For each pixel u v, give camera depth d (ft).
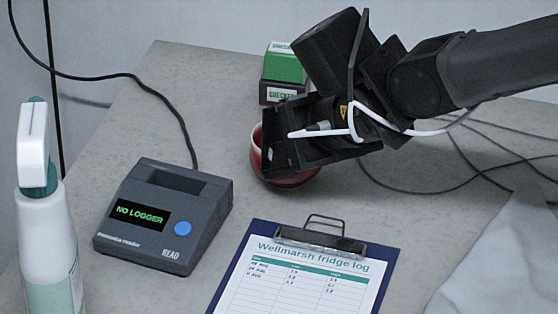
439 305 3.936
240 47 5.231
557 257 4.218
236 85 5.049
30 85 5.674
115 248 4.167
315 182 4.552
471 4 4.808
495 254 4.163
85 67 5.522
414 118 3.815
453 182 4.558
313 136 4.117
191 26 5.235
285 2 5.038
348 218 4.392
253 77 5.096
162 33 5.297
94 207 4.427
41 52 5.540
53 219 3.594
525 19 4.780
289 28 5.108
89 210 4.414
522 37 3.378
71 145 5.824
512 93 3.500
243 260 4.190
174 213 4.213
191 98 4.973
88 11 5.333
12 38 5.538
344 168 4.620
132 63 5.437
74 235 3.752
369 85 3.749
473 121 4.865
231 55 5.227
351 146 4.004
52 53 5.337
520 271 4.093
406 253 4.246
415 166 4.633
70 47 5.478
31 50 5.549
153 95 4.988
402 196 4.491
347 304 4.024
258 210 4.423
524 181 4.565
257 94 4.999
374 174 4.592
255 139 4.550
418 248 4.267
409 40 4.985
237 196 4.485
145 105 4.932
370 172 4.602
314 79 3.864
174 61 5.187
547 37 3.314
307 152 4.151
